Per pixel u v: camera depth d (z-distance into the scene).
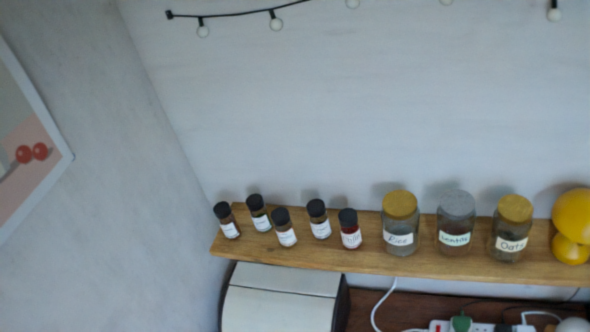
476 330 1.006
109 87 0.742
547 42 0.589
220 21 0.718
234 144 0.938
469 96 0.699
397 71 0.704
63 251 0.645
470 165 0.807
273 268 1.124
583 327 0.845
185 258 1.015
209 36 0.746
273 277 1.101
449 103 0.721
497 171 0.799
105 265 0.744
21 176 0.558
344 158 0.883
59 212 0.638
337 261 0.886
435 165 0.832
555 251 0.770
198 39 0.757
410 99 0.738
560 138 0.703
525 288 1.054
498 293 1.100
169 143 0.942
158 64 0.824
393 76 0.713
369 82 0.735
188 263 1.028
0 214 0.523
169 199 0.948
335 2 0.642
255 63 0.767
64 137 0.644
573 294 1.023
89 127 0.699
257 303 1.058
